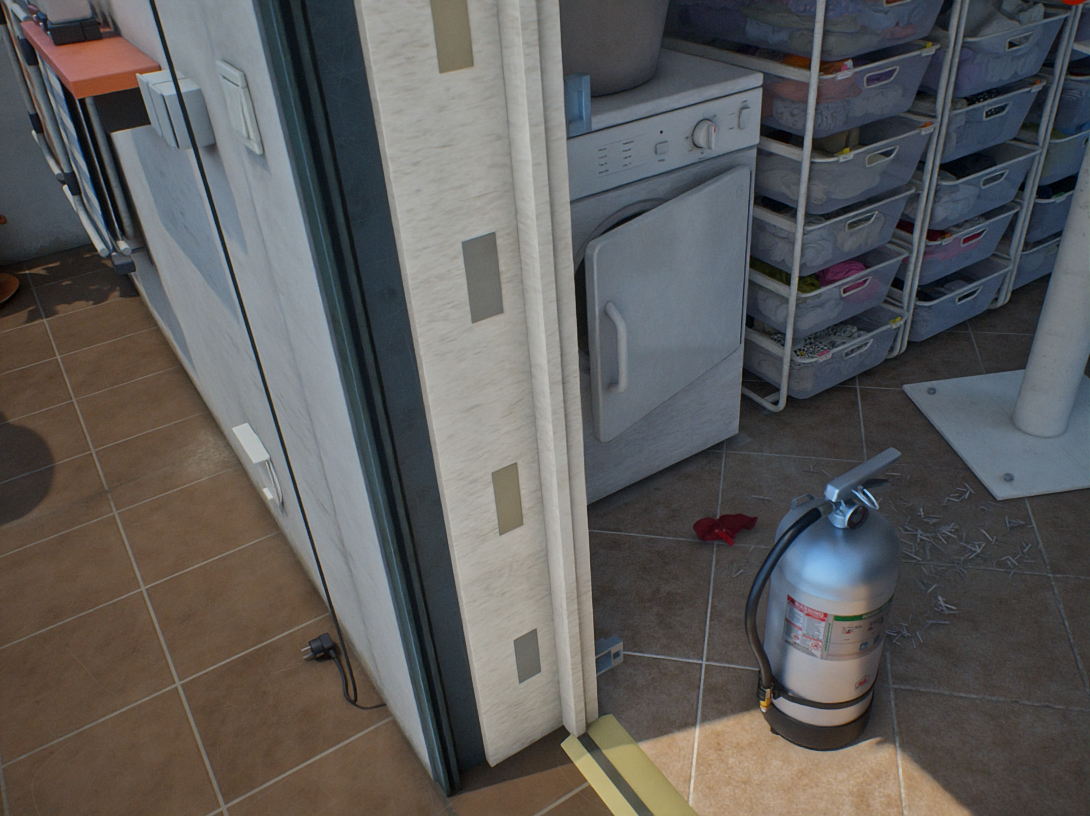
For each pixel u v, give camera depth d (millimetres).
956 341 2455
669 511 1957
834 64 1774
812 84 1746
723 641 1651
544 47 903
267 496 1837
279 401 1417
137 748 1543
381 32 837
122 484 2171
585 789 1423
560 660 1419
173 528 2022
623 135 1563
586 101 973
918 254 2199
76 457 2279
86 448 2309
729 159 1727
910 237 2220
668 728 1506
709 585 1768
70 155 2383
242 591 1842
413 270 970
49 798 1475
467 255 997
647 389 1729
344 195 909
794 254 1950
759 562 1811
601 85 1591
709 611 1713
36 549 1994
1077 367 1956
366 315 994
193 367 2383
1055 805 1350
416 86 879
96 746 1552
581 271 2271
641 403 1731
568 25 1508
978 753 1429
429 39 865
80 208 2339
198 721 1581
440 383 1058
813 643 1325
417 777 1461
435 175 933
